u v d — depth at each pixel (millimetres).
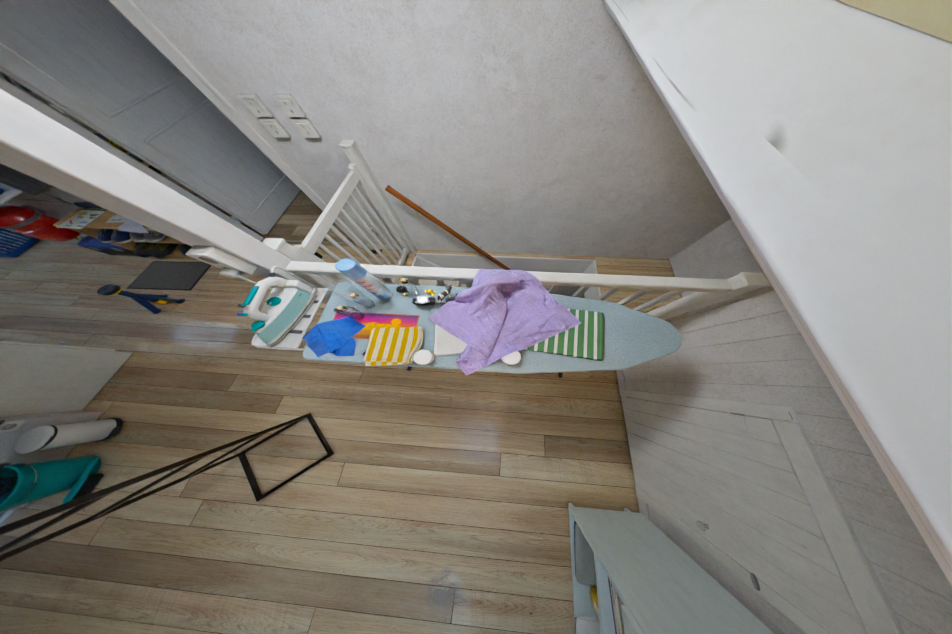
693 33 292
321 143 1103
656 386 1114
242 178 1890
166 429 1357
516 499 1167
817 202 153
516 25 693
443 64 792
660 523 1012
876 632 446
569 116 922
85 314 1754
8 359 1187
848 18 175
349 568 1060
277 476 1235
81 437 1235
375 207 1394
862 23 168
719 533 751
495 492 1183
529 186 1270
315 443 1306
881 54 155
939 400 102
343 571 1055
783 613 581
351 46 762
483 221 1584
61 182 408
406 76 831
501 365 638
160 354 1585
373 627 972
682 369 972
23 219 1686
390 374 1486
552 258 1926
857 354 121
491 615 981
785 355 635
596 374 1458
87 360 1419
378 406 1394
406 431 1326
